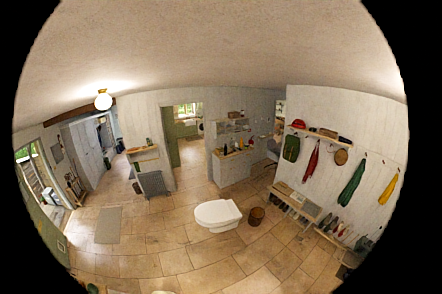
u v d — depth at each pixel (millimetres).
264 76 1134
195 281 737
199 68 810
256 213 1749
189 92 2241
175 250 1234
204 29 276
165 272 819
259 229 1538
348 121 824
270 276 660
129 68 508
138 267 772
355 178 646
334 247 545
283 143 1992
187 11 179
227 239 1449
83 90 542
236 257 1105
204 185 2875
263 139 3540
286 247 1043
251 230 1553
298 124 1594
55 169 1005
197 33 299
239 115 2644
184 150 4957
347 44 128
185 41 349
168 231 1586
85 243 667
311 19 128
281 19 178
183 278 768
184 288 606
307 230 1173
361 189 556
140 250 1091
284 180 2021
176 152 3603
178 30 264
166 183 2520
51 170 857
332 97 996
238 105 2805
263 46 385
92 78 418
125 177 3032
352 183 675
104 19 104
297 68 618
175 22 219
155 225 1671
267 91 3125
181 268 932
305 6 95
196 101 2332
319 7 75
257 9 162
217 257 1138
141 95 1866
